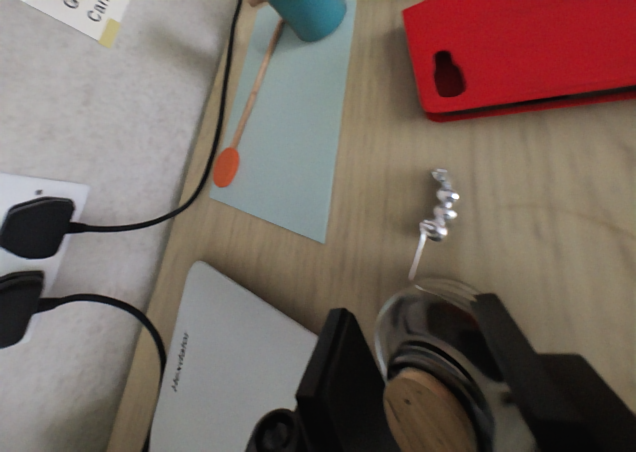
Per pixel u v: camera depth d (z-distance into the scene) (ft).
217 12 1.272
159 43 1.038
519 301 0.338
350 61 0.668
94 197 0.851
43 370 0.743
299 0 0.642
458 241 0.400
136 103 0.963
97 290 0.850
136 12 0.972
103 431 0.852
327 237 0.547
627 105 0.333
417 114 0.508
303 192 0.623
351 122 0.604
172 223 1.059
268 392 0.469
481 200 0.398
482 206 0.395
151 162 1.000
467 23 0.451
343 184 0.564
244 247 0.697
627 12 0.324
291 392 0.442
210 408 0.539
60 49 0.794
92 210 0.846
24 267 0.697
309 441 0.172
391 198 0.487
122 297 0.907
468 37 0.442
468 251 0.388
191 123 1.141
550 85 0.349
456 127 0.455
